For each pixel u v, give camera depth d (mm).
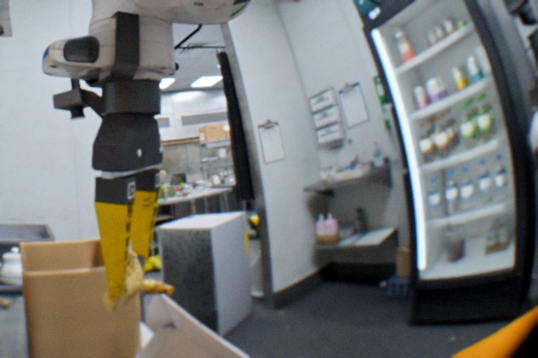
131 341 329
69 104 310
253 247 1849
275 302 1383
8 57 2070
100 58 269
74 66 267
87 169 1789
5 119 1855
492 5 775
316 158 2042
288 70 2441
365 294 990
